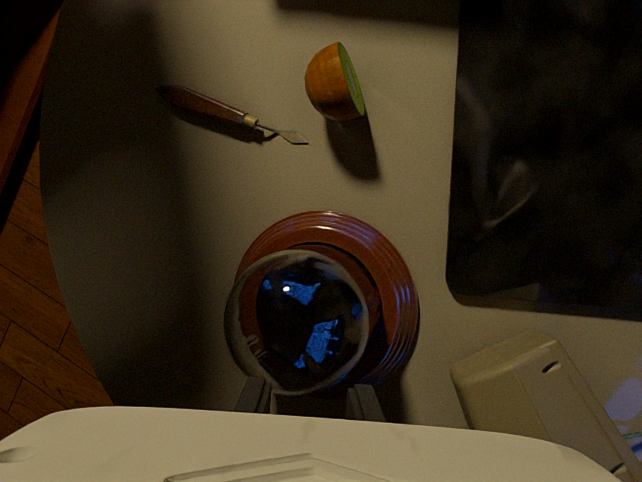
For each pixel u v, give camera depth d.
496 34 0.411
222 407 0.497
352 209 0.456
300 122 0.464
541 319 0.421
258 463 0.081
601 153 0.396
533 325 0.422
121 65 0.507
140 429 0.091
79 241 0.529
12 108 1.337
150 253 0.509
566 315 0.416
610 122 0.394
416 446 0.091
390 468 0.081
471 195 0.422
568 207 0.404
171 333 0.507
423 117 0.437
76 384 1.429
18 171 1.441
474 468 0.084
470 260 0.425
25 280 1.460
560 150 0.404
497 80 0.413
